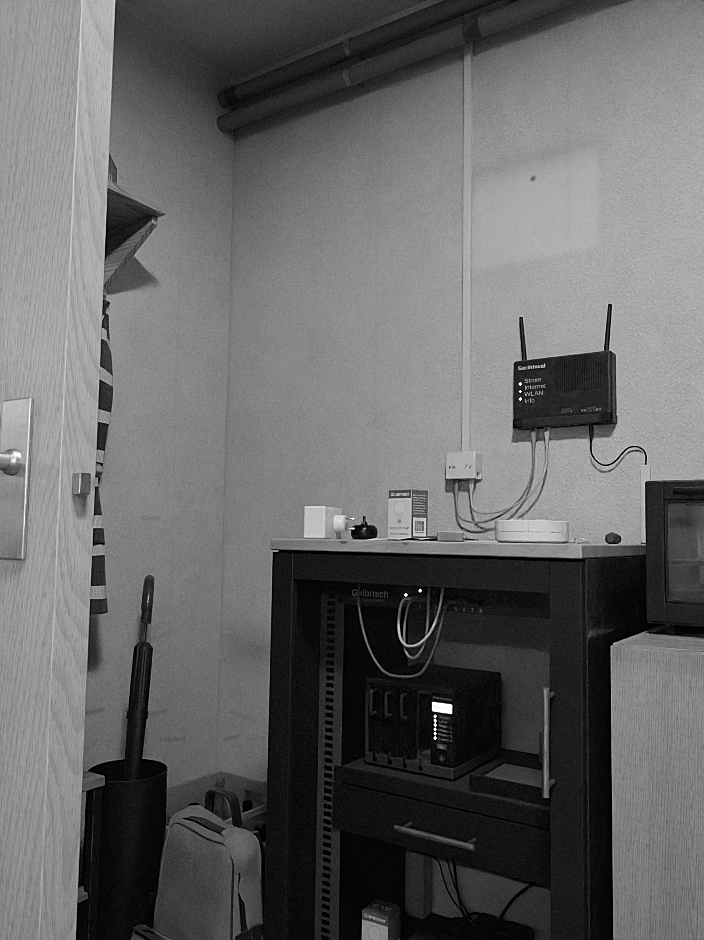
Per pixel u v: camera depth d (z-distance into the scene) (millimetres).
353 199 2199
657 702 1140
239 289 2416
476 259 1971
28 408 724
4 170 781
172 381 2224
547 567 1201
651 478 1696
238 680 2301
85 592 721
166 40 2245
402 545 1339
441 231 2033
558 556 1187
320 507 1471
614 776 1166
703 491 1236
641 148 1762
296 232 2306
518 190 1921
